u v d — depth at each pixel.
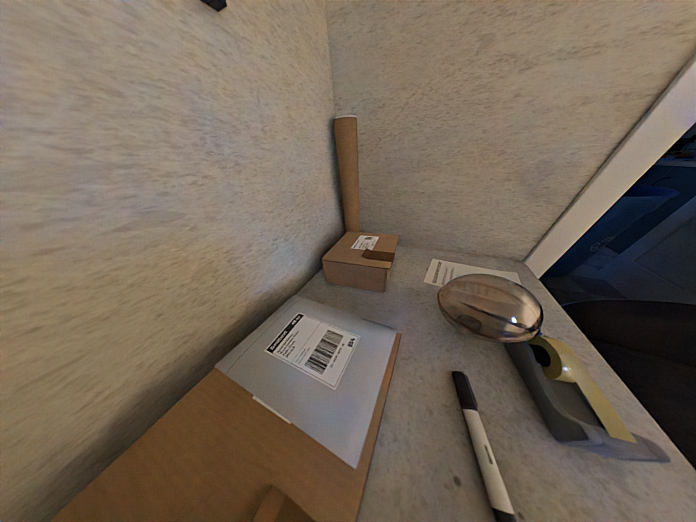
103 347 0.181
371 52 0.376
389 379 0.215
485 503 0.165
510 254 0.542
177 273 0.225
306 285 0.478
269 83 0.285
